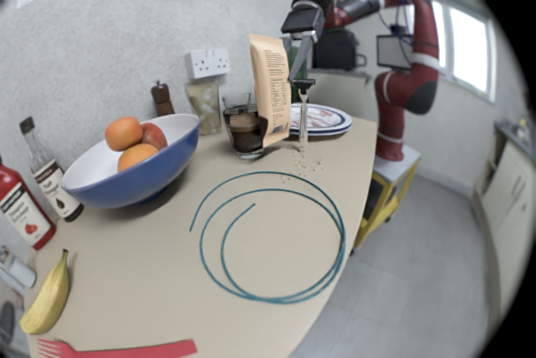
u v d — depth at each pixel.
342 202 0.196
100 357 0.052
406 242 0.718
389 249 0.732
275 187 0.240
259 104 0.234
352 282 0.657
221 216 0.207
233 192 0.242
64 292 0.094
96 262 0.151
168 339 0.089
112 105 0.315
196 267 0.151
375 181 0.808
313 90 1.010
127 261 0.156
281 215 0.196
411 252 0.650
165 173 0.179
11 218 0.095
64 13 0.104
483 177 0.484
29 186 0.182
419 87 0.280
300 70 0.797
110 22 0.211
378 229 0.871
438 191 0.932
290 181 0.246
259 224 0.190
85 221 0.216
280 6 0.595
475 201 0.572
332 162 0.273
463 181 0.742
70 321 0.074
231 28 0.474
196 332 0.097
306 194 0.219
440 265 0.471
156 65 0.359
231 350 0.084
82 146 0.286
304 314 0.102
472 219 0.515
